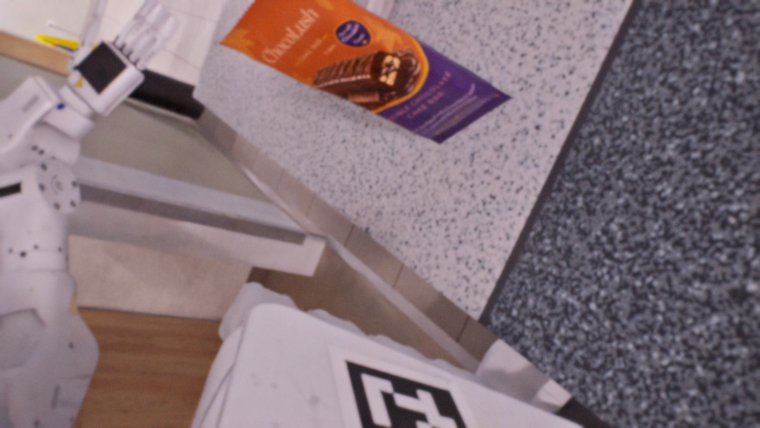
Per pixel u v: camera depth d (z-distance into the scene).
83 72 0.785
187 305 2.149
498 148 0.417
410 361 0.104
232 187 2.182
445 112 0.411
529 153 0.394
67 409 0.636
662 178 0.318
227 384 0.078
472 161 0.434
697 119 0.310
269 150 0.709
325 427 0.076
